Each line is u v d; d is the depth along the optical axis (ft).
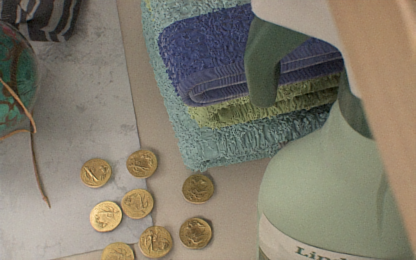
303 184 1.025
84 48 1.692
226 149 1.470
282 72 1.314
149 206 1.492
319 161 0.996
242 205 1.497
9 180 1.540
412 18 0.310
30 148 1.574
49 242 1.472
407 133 0.334
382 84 0.358
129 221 1.486
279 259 1.194
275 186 1.076
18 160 1.562
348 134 0.897
